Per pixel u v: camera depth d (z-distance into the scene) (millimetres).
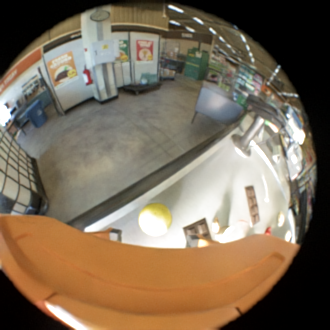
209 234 193
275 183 246
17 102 1266
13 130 1739
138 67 2040
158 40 1353
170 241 195
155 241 196
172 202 236
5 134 459
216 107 1167
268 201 214
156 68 2307
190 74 3501
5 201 337
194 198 239
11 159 555
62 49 552
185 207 230
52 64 721
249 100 198
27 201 653
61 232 50
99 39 653
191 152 258
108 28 481
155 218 166
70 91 1585
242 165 285
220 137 297
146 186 219
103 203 201
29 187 753
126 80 2243
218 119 1309
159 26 1659
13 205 444
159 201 235
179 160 246
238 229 191
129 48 1371
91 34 473
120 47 1267
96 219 190
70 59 918
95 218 188
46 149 1441
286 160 318
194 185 254
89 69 1292
